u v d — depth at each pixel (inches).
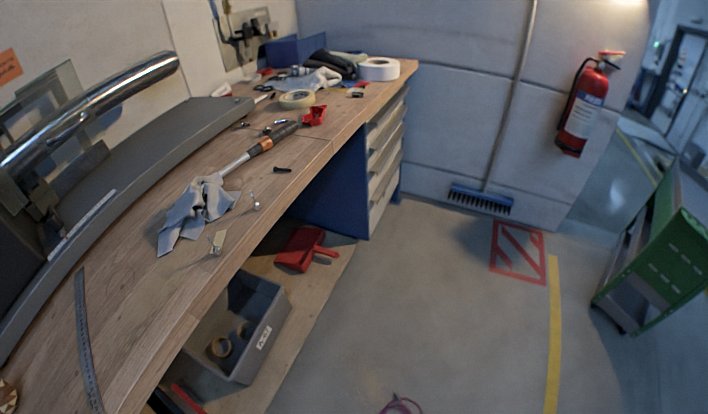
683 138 90.05
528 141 46.07
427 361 39.82
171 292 11.69
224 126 23.73
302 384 37.57
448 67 43.25
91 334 9.27
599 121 36.11
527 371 36.37
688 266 21.64
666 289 25.88
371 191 42.57
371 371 39.12
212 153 21.56
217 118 22.68
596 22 25.54
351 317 46.21
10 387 4.76
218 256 13.42
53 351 7.85
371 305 47.82
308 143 21.49
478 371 37.70
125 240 14.32
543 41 32.43
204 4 26.83
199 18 27.30
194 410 26.04
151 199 17.39
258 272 45.47
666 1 79.22
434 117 51.61
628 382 29.75
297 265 44.07
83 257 13.11
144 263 12.98
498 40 35.90
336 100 28.34
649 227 41.16
